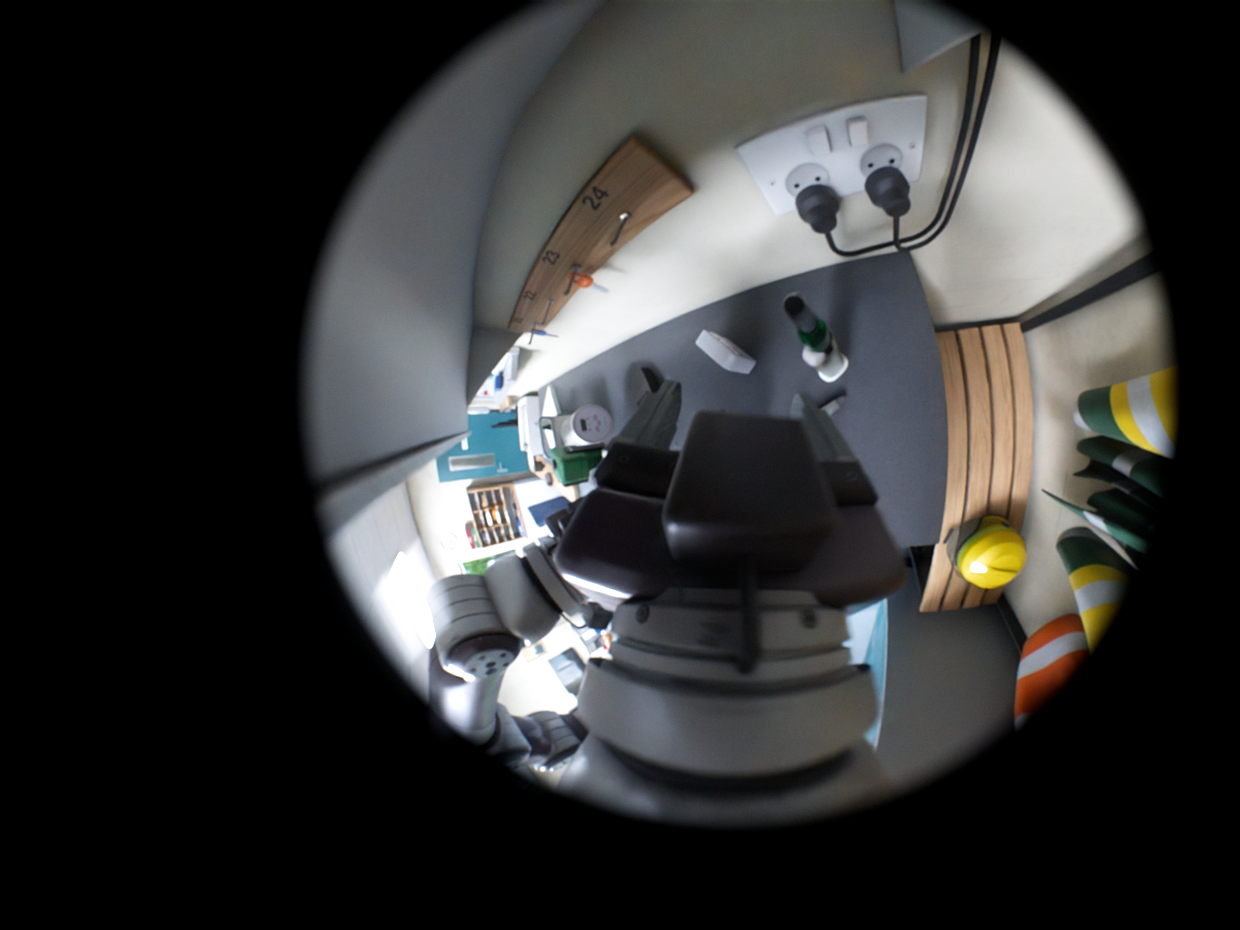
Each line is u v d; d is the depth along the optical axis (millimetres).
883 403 247
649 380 426
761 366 330
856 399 264
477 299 191
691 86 60
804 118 81
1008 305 333
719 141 105
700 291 338
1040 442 317
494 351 283
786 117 85
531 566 95
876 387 252
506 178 75
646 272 264
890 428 241
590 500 50
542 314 276
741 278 312
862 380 261
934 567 469
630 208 144
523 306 237
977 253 192
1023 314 355
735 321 354
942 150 78
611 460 66
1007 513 367
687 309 398
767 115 84
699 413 59
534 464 1336
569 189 113
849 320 268
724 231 209
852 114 71
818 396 289
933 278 287
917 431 224
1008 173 62
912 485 222
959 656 212
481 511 1822
